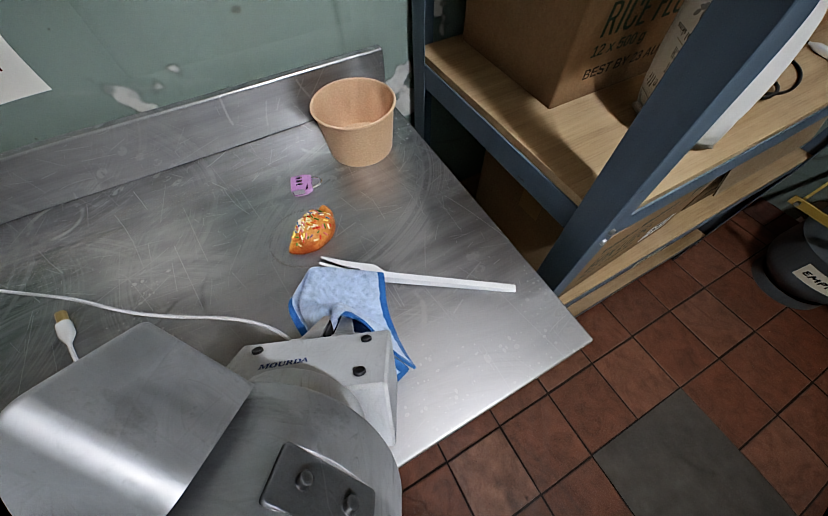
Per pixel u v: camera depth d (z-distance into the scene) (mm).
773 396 1087
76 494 60
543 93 426
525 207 605
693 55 208
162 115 413
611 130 406
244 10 402
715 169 385
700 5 311
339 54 497
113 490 60
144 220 418
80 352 328
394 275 353
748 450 1007
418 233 400
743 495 948
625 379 1122
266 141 497
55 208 432
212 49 415
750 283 1308
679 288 1302
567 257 403
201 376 84
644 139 257
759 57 191
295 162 471
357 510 83
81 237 405
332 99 462
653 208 380
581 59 384
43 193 414
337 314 234
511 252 383
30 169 389
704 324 1222
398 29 512
